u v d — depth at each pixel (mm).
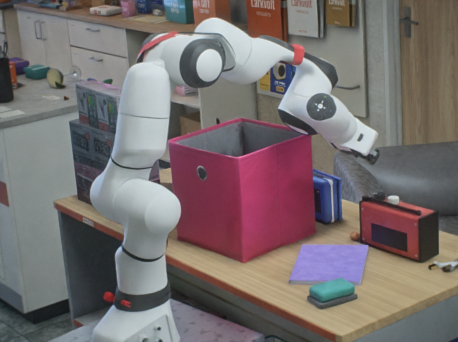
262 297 2484
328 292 2401
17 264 4443
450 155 4163
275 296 2484
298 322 2379
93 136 3098
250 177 2644
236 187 2634
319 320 2346
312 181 2810
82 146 3164
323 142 5877
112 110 2980
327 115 2469
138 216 2222
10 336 4488
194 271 2689
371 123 5529
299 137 2743
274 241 2750
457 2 4970
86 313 3408
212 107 6093
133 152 2252
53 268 4552
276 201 2729
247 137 2960
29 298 4510
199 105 6054
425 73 5243
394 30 5303
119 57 6651
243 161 2618
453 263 2550
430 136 5318
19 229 4415
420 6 5164
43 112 4364
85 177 3195
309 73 2552
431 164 4140
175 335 2383
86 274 3378
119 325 2317
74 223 3314
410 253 2622
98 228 3064
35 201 4435
